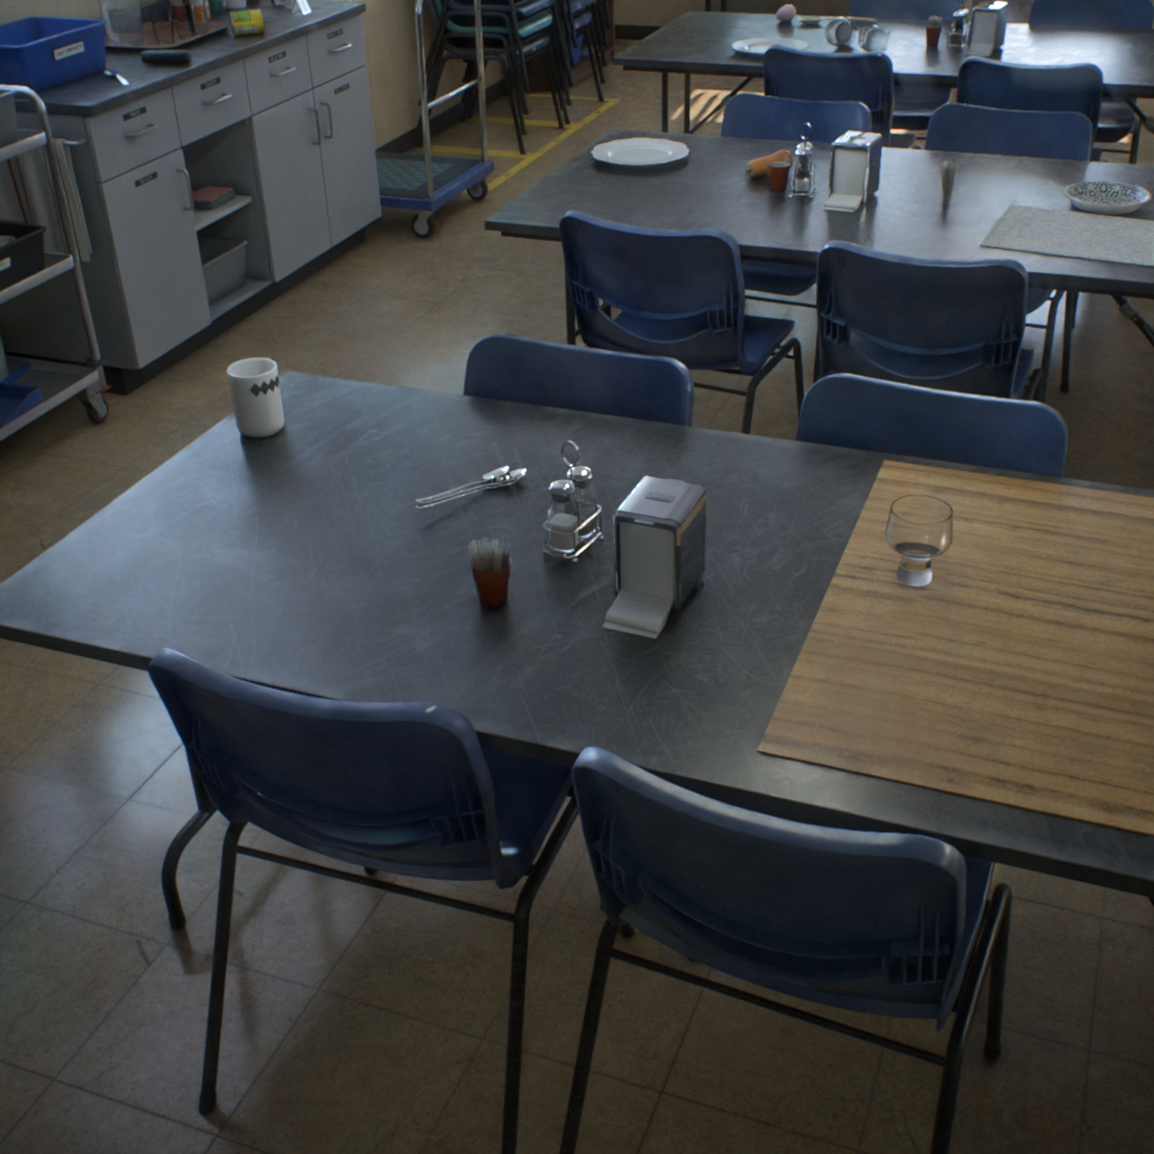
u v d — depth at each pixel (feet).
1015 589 6.481
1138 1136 6.812
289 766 5.962
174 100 14.156
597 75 24.569
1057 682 5.866
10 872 8.615
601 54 24.334
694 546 6.429
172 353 15.225
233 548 7.034
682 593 6.389
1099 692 5.799
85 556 7.011
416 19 17.190
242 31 15.456
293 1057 7.365
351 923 8.166
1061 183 11.775
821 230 10.931
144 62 14.361
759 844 4.993
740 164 12.542
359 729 5.591
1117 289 9.871
